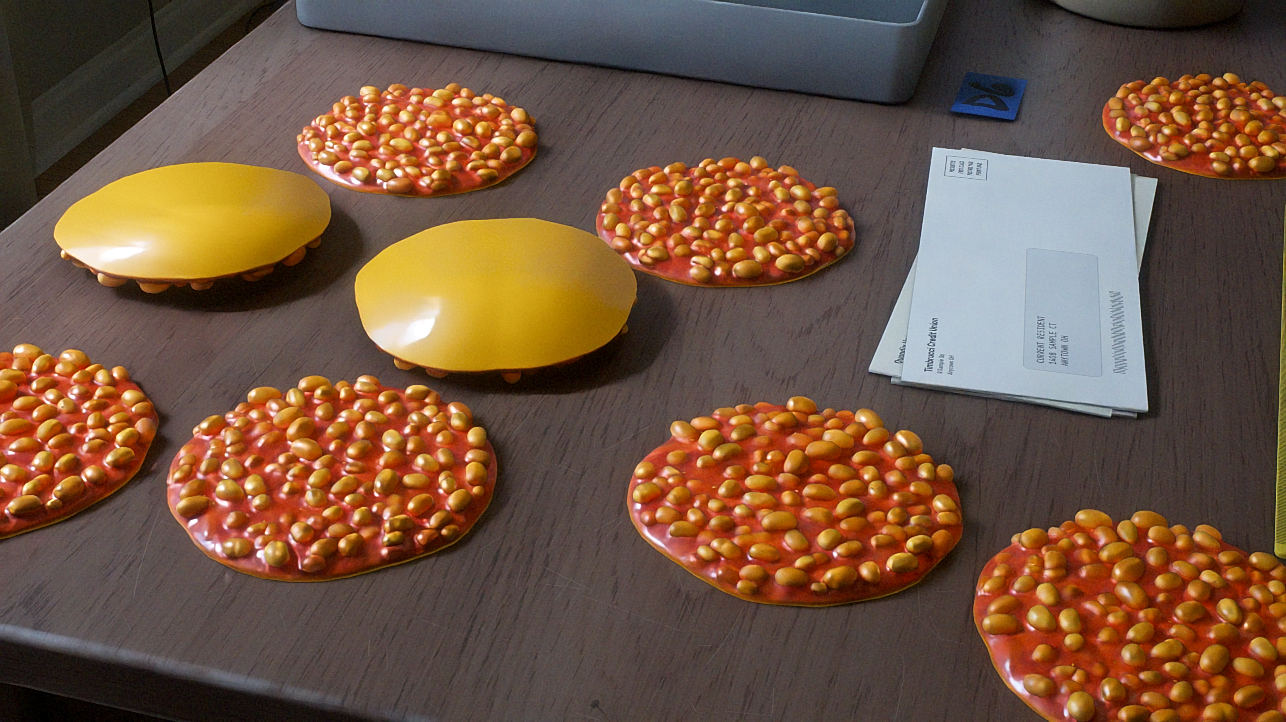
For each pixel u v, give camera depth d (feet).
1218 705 1.989
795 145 3.262
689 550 2.233
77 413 2.431
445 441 2.393
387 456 2.344
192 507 2.258
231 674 2.046
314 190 2.960
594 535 2.278
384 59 3.546
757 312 2.756
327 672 2.051
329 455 2.347
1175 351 2.691
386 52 3.576
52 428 2.375
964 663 2.092
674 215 2.938
